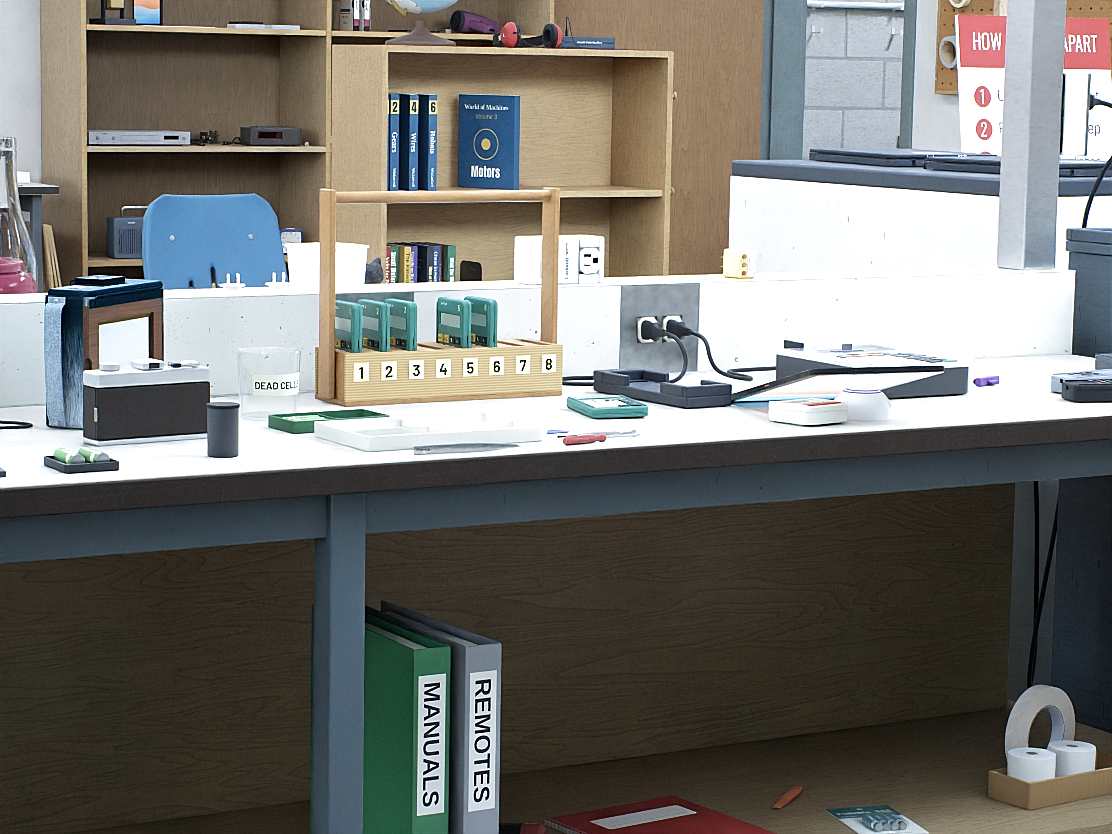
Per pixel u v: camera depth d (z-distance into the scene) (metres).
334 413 2.990
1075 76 3.827
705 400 3.178
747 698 3.701
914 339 3.720
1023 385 3.471
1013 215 3.840
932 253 4.213
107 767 3.235
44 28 9.190
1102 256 3.894
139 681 3.243
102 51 9.342
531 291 3.404
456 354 3.199
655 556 3.596
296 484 2.660
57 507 2.538
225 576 3.283
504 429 2.853
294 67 9.577
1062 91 3.825
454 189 7.330
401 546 3.400
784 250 4.557
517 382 3.246
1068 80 3.821
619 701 3.595
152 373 2.807
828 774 3.550
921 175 4.228
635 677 3.604
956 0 9.317
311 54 9.451
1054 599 4.023
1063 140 3.831
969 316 3.764
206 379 2.845
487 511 2.820
